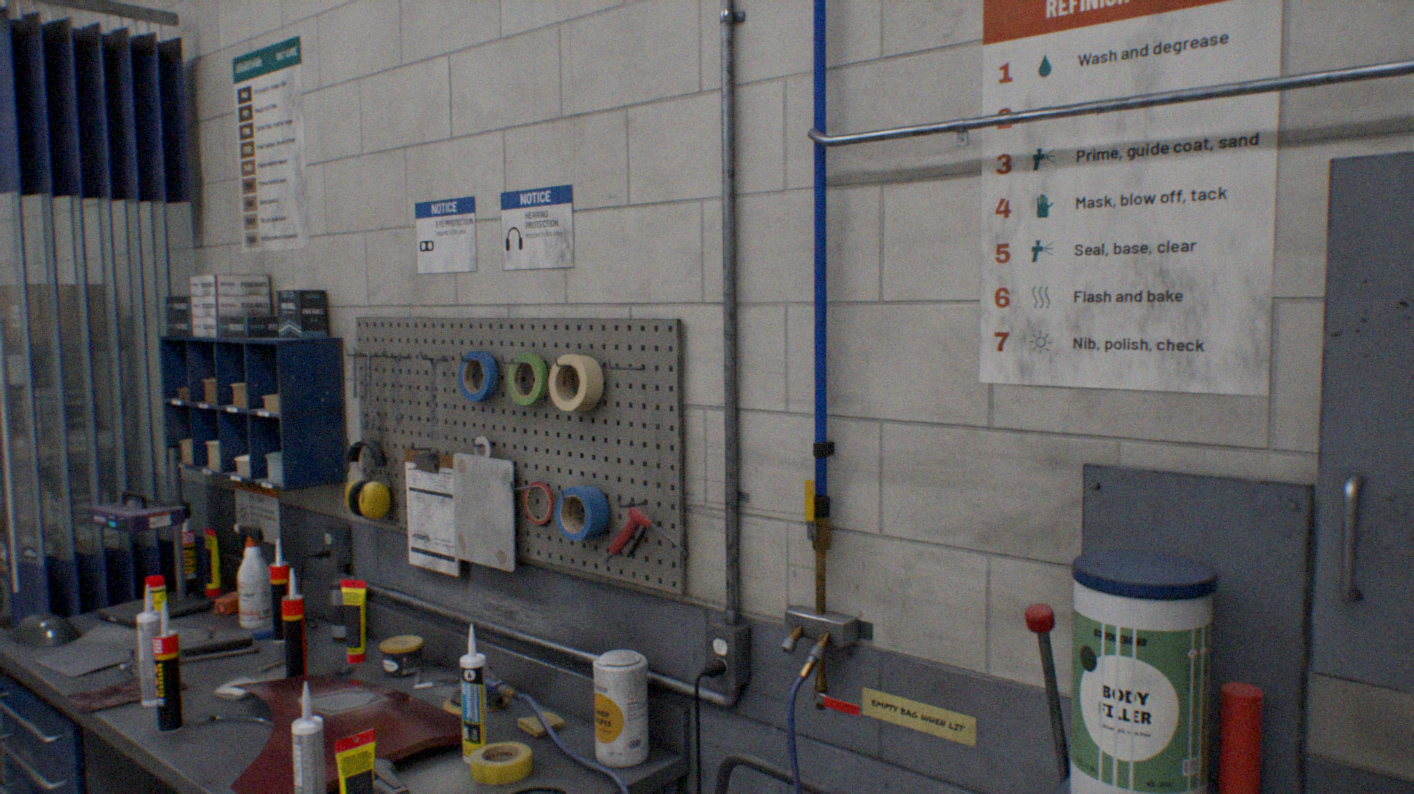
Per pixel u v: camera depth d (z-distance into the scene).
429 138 2.600
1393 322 1.064
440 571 2.652
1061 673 1.617
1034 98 1.577
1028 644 1.650
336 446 2.940
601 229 2.219
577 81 2.234
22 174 3.152
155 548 3.363
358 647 2.722
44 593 3.129
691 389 2.083
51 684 2.598
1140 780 1.318
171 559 3.455
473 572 2.612
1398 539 1.075
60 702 2.555
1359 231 1.078
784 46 1.874
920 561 1.767
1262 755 1.408
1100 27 1.505
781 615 1.974
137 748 2.239
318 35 2.907
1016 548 1.651
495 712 2.387
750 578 2.018
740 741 2.066
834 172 1.824
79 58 3.221
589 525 2.180
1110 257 1.520
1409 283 1.053
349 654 2.725
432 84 2.576
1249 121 1.387
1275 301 1.384
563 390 2.234
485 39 2.428
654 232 2.118
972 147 1.651
